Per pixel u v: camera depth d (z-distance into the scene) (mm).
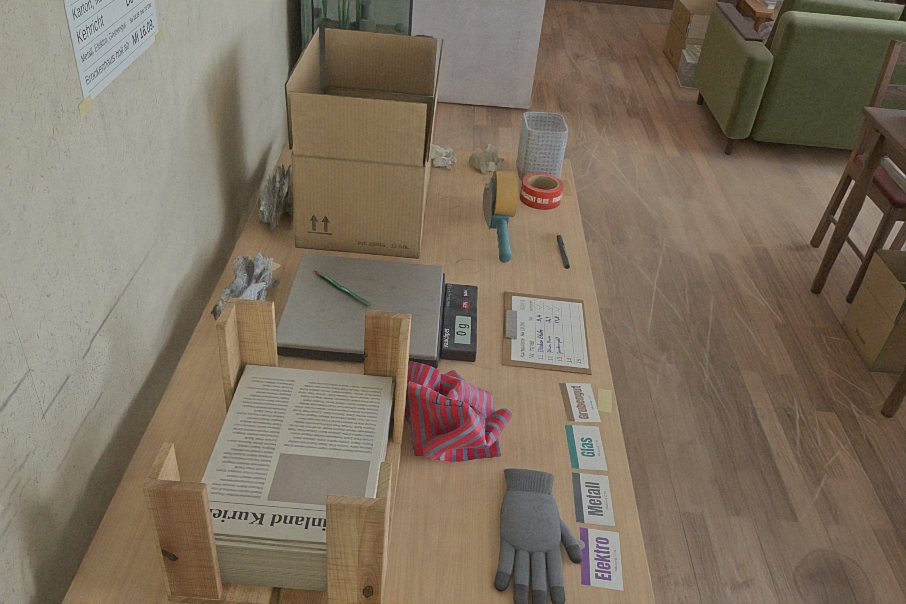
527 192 1967
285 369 1238
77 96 1050
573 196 2046
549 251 1818
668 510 2184
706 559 2062
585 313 1633
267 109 2131
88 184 1106
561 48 5361
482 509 1201
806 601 1983
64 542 1131
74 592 1037
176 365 1559
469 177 2087
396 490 1217
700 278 3159
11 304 933
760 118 3984
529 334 1555
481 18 4129
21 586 1017
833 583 2033
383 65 1882
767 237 3473
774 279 3197
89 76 1077
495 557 1133
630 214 3544
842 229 2949
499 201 1768
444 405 1243
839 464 2380
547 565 1111
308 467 1081
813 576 2045
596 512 1213
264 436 1121
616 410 1403
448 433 1239
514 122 4278
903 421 2561
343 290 1550
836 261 3352
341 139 1576
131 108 1230
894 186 2912
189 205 1551
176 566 977
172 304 1503
